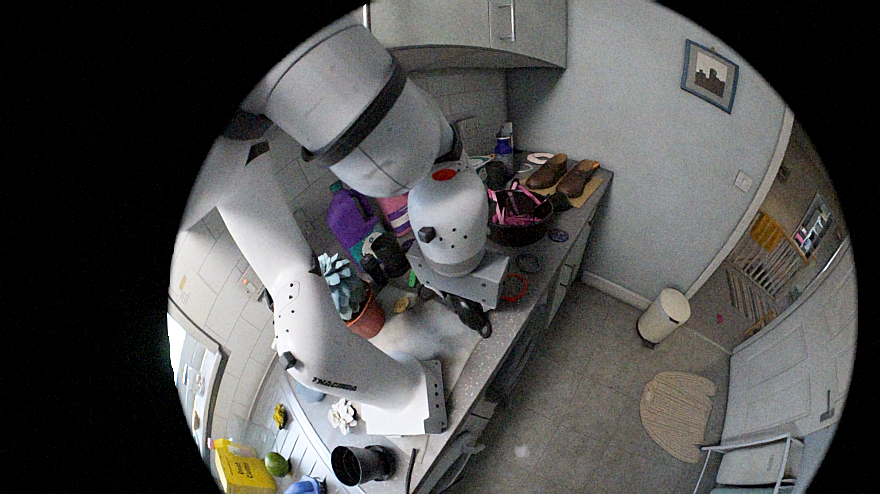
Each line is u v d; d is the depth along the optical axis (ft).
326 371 0.429
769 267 5.932
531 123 2.728
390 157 0.287
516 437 3.525
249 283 0.799
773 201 3.675
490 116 2.461
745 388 2.832
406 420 0.856
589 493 2.834
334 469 0.613
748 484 1.068
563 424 3.621
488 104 2.247
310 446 0.879
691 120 1.345
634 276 4.312
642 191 2.796
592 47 1.097
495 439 3.508
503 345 1.326
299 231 0.485
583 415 3.687
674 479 2.661
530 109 2.492
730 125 0.942
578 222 1.968
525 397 3.928
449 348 1.316
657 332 3.946
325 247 1.527
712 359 4.007
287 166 0.739
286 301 0.398
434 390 1.048
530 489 2.968
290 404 1.006
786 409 1.243
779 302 4.857
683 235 2.899
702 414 3.304
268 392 1.013
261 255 0.354
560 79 1.815
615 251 4.114
